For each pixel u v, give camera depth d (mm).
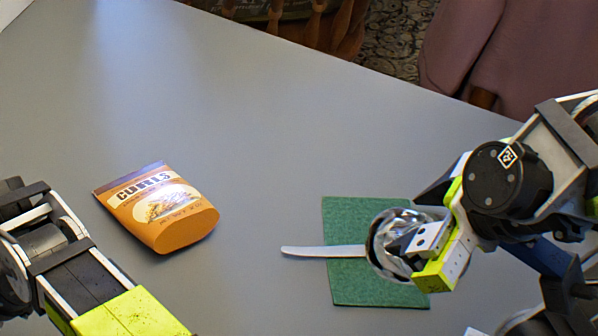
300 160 1552
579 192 918
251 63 1708
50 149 1570
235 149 1569
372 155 1559
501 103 2337
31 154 1563
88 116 1621
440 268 987
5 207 1081
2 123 1611
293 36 2214
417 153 1561
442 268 988
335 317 1352
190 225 1411
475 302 1368
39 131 1598
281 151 1565
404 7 2993
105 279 972
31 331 1338
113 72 1694
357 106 1635
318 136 1588
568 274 1018
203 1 2153
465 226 1019
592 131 938
